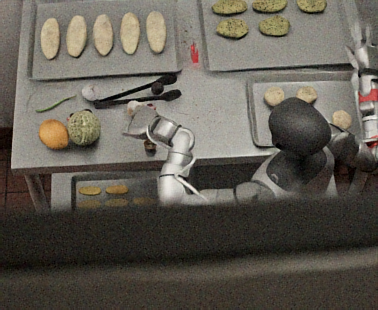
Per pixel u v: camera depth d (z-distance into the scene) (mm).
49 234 202
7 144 3260
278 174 1909
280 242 201
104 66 2372
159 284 195
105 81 2344
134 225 203
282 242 201
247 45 2415
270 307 192
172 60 2384
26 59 2388
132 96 2316
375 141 2116
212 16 2475
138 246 200
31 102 2305
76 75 2355
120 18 2470
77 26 2415
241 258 200
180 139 1979
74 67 2370
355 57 2179
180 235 202
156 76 2354
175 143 1981
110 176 2926
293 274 197
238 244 201
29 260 198
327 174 1961
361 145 2049
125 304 192
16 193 3177
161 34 2400
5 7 2580
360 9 2702
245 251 200
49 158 2207
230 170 2936
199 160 2217
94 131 2157
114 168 2224
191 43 2419
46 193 3178
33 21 2449
